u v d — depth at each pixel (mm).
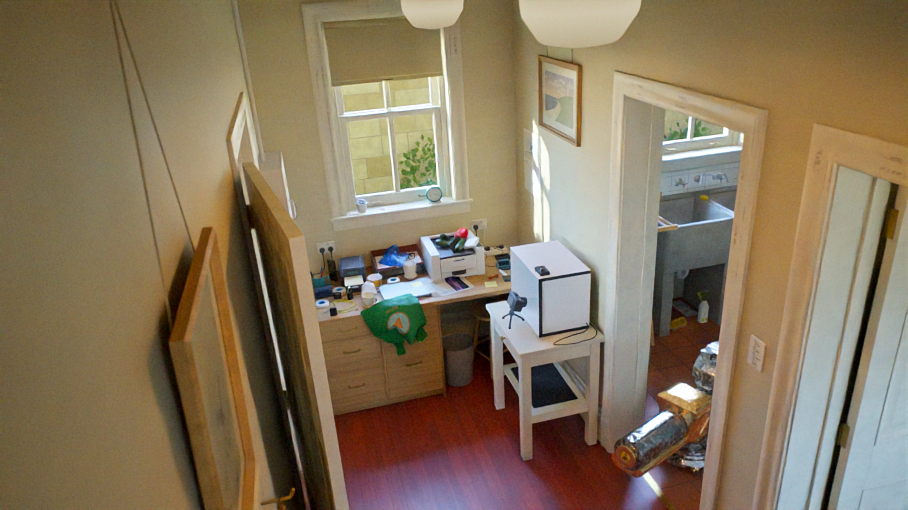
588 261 3668
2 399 453
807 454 2293
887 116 1677
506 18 4229
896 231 1951
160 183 1057
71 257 622
